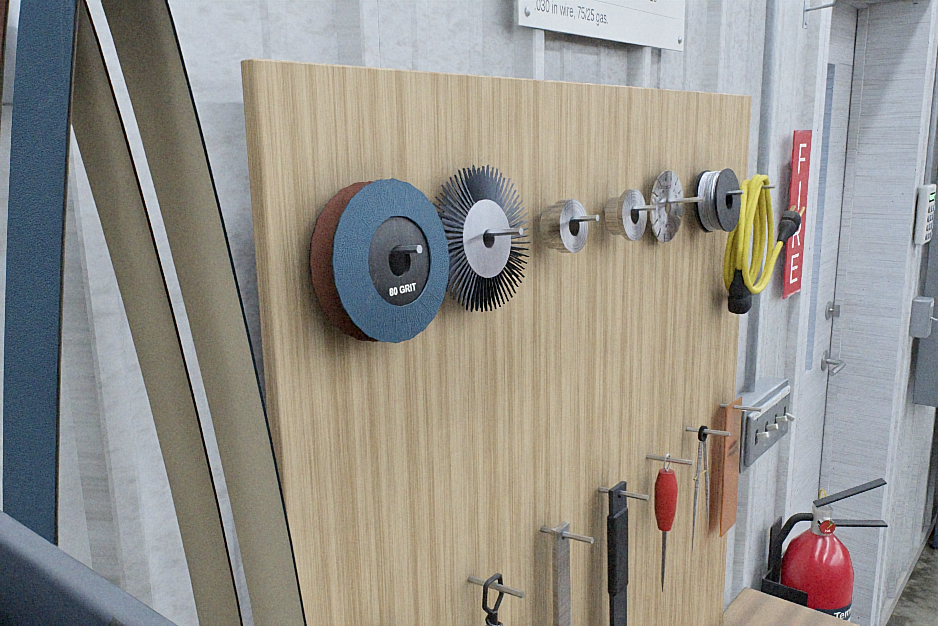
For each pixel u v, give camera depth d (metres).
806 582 1.510
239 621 0.485
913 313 2.450
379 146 0.585
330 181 0.553
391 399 0.629
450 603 0.723
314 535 0.582
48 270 0.319
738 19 1.195
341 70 0.549
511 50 0.774
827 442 2.578
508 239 0.678
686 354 1.073
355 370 0.594
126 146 0.395
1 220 0.438
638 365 0.963
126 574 0.501
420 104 0.614
